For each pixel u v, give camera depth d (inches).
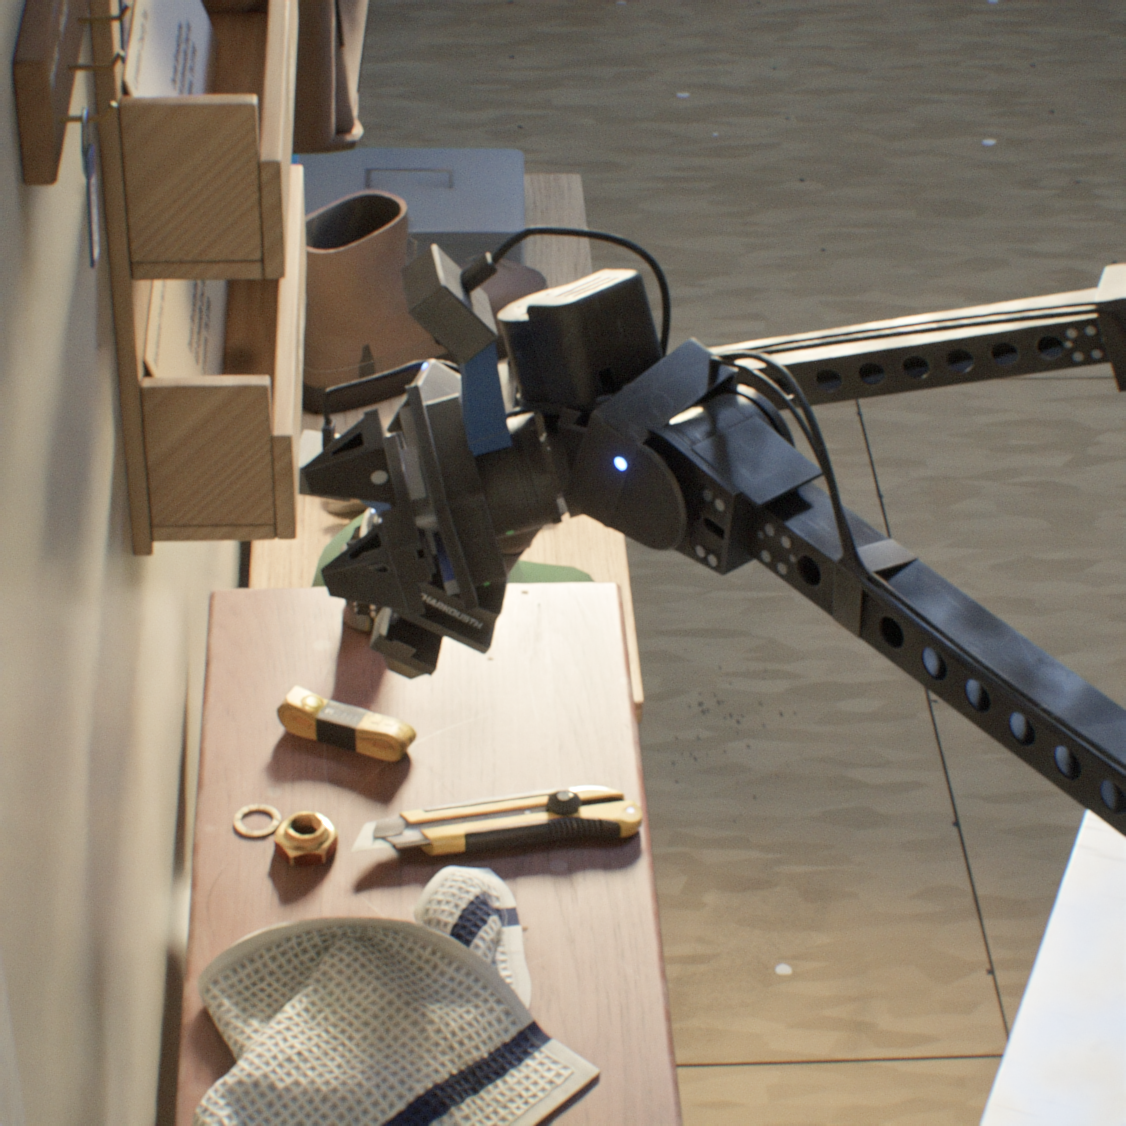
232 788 78.59
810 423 53.08
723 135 173.67
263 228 63.29
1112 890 79.75
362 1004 70.70
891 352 67.90
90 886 57.64
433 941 72.08
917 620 52.11
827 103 177.19
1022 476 146.06
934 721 130.78
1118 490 145.26
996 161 171.89
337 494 60.46
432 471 57.44
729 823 124.99
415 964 72.18
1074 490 145.18
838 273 161.29
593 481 56.12
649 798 126.18
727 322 156.99
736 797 126.34
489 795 78.58
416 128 173.62
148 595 72.25
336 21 96.58
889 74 180.44
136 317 65.00
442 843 76.26
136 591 69.00
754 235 164.39
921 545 141.25
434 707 81.48
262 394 65.84
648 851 76.98
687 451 54.53
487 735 80.56
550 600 85.47
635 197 167.53
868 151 172.49
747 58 181.73
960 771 127.98
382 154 129.20
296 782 78.84
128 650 66.70
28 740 48.60
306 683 82.20
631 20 185.62
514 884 75.82
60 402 54.09
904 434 148.82
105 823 60.80
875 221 165.93
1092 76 180.93
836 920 120.33
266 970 72.20
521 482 57.89
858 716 130.85
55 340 53.43
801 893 121.59
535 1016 72.04
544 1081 70.14
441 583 74.80
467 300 55.87
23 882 47.55
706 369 56.43
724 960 118.35
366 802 78.25
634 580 138.56
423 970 72.03
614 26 184.89
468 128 173.74
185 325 70.69
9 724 46.28
